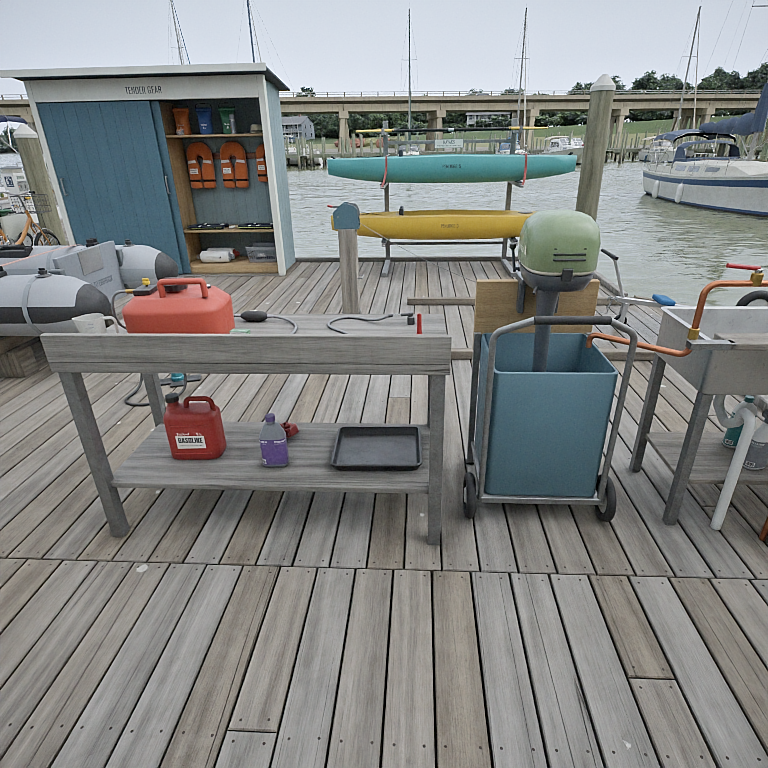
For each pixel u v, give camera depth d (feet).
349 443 7.308
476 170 18.362
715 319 7.027
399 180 18.986
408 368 5.524
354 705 4.768
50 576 6.325
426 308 16.175
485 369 6.831
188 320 5.760
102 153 18.898
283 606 5.808
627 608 5.706
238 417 9.870
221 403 10.423
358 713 4.700
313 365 5.567
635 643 5.307
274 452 6.700
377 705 4.765
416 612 5.703
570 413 6.248
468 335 13.856
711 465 6.938
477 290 7.109
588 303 7.107
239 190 21.495
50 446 9.016
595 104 19.996
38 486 7.944
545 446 6.474
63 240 26.558
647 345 5.842
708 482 6.663
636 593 5.917
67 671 5.118
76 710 4.760
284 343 5.470
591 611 5.679
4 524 7.153
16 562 6.485
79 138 18.711
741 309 6.947
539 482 6.722
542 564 6.320
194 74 17.625
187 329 5.807
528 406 6.236
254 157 20.838
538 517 7.116
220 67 16.879
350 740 4.488
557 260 5.563
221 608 5.796
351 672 5.068
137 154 18.851
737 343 5.351
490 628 5.499
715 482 6.657
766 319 6.990
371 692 4.879
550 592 5.929
